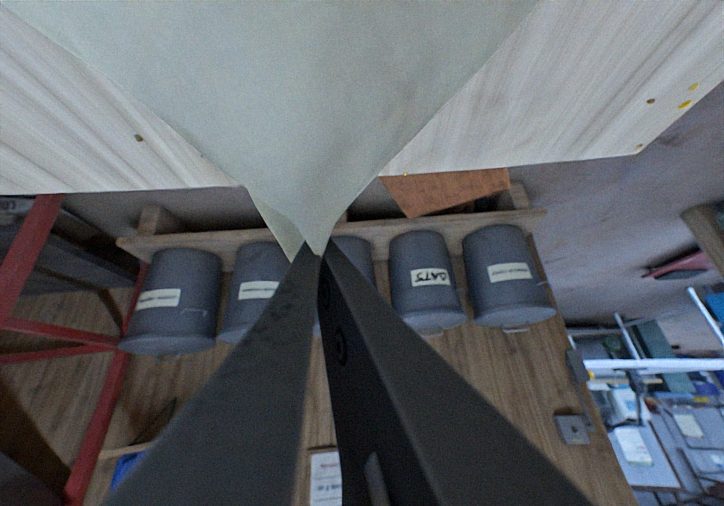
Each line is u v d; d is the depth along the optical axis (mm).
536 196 1994
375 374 55
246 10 70
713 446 11662
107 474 1669
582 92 288
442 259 1700
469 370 1813
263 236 1703
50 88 257
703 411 12090
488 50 127
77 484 1582
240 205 1855
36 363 1897
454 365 1825
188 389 1806
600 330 5101
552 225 2353
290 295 66
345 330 69
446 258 1731
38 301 2046
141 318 1565
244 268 1680
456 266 2083
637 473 4905
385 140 92
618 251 2873
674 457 11615
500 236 1725
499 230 1743
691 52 269
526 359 1835
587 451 1661
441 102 114
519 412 1726
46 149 308
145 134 295
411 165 352
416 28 91
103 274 1834
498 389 1772
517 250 1689
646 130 338
